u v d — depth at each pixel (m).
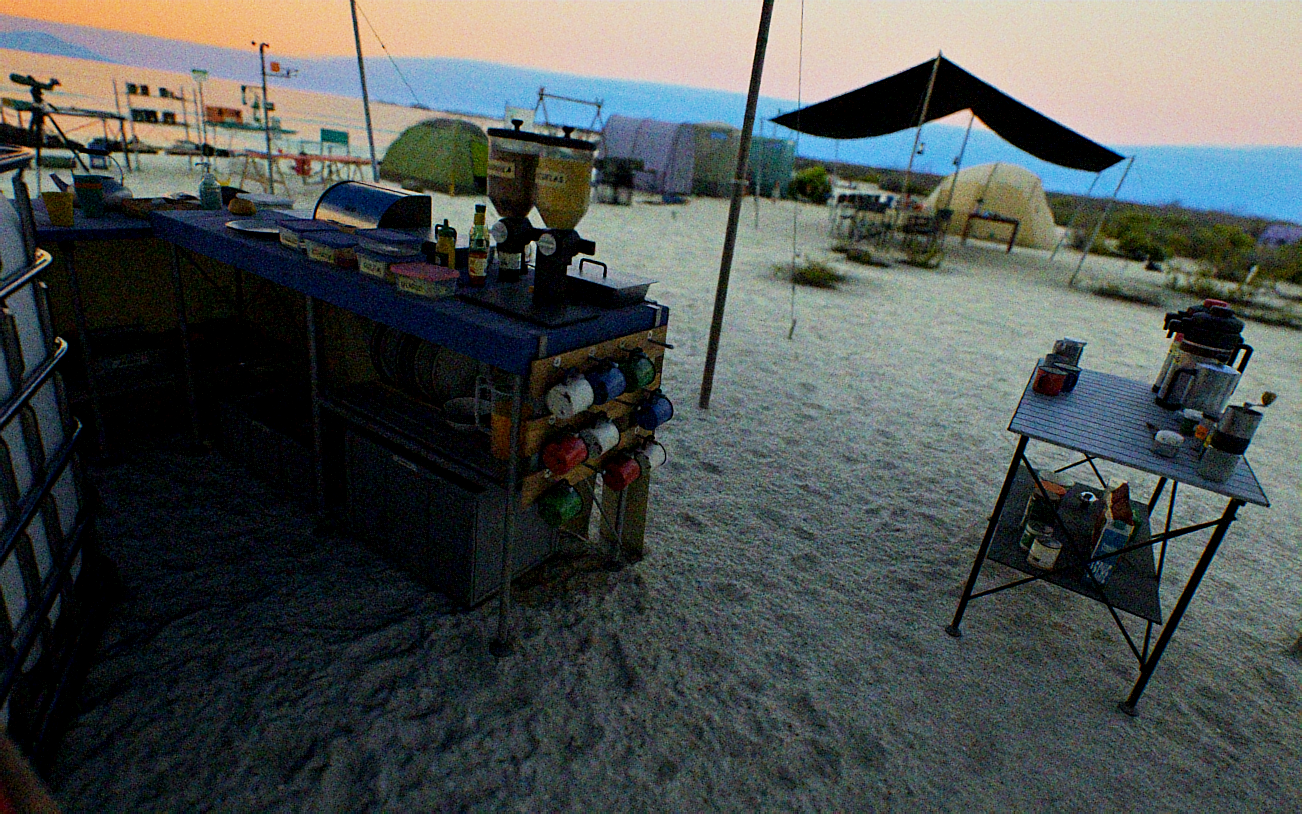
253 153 8.938
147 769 1.447
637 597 2.199
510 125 15.204
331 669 1.763
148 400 3.059
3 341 1.344
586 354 1.699
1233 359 2.393
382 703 1.683
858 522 2.851
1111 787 1.729
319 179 11.651
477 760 1.569
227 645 1.793
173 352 2.835
